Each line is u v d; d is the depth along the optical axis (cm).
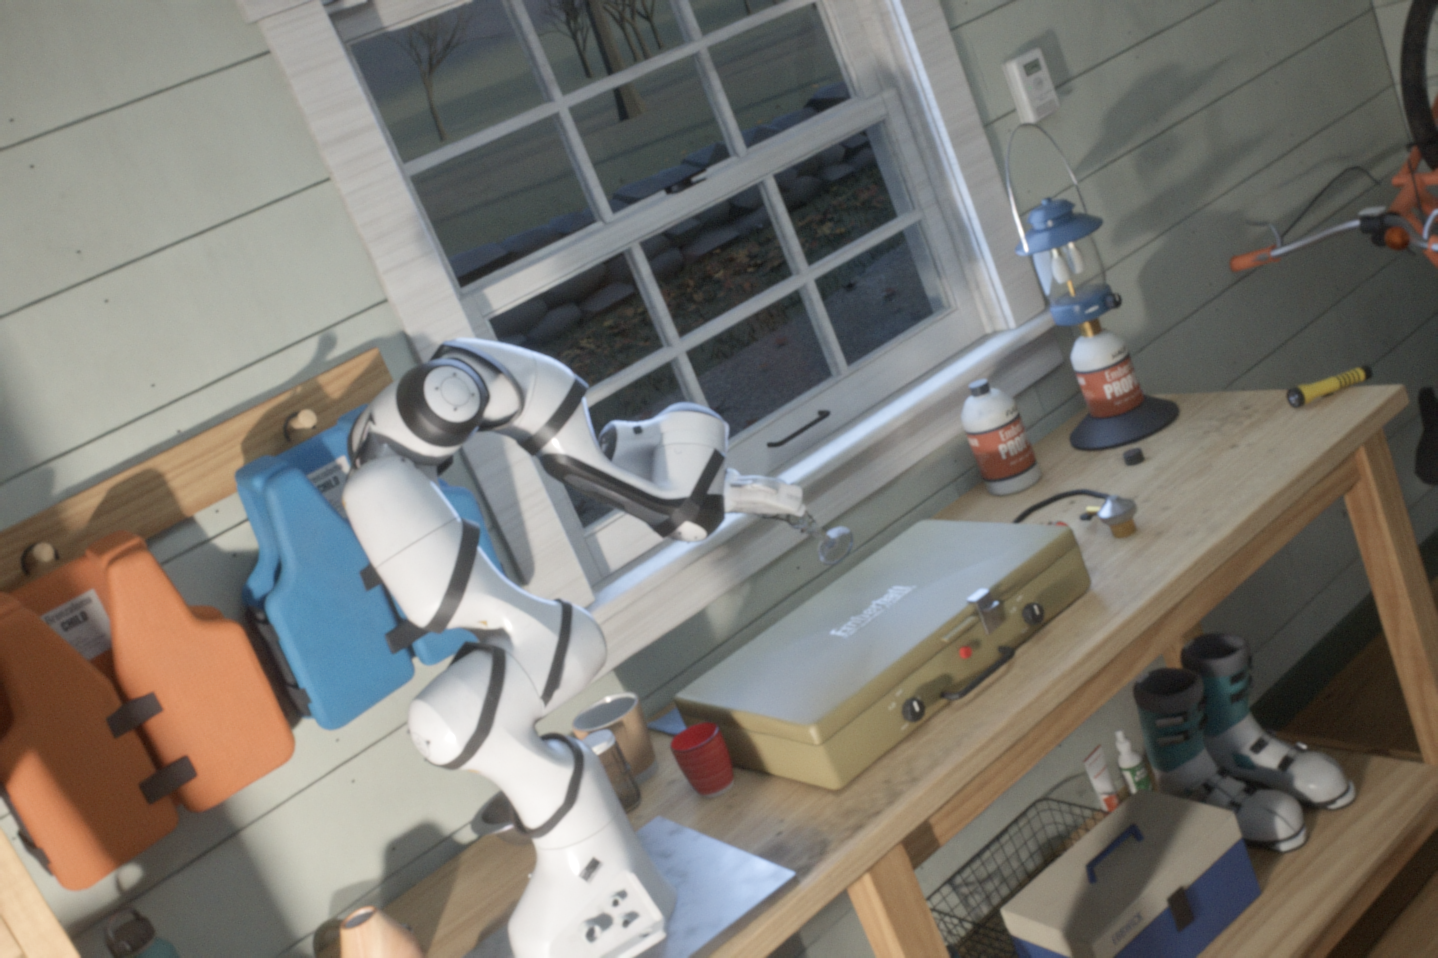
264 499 203.2
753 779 217.6
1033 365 300.7
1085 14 311.1
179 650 197.3
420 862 229.9
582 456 198.2
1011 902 261.0
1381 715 337.1
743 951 181.9
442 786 231.9
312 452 211.9
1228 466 255.4
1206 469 257.6
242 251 214.3
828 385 280.0
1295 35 350.7
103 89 203.8
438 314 229.1
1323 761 280.8
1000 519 271.1
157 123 207.7
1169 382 326.3
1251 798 278.4
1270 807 274.3
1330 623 359.2
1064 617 227.6
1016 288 297.7
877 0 283.3
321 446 212.6
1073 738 310.0
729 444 267.8
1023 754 216.8
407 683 228.5
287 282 218.0
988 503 280.1
